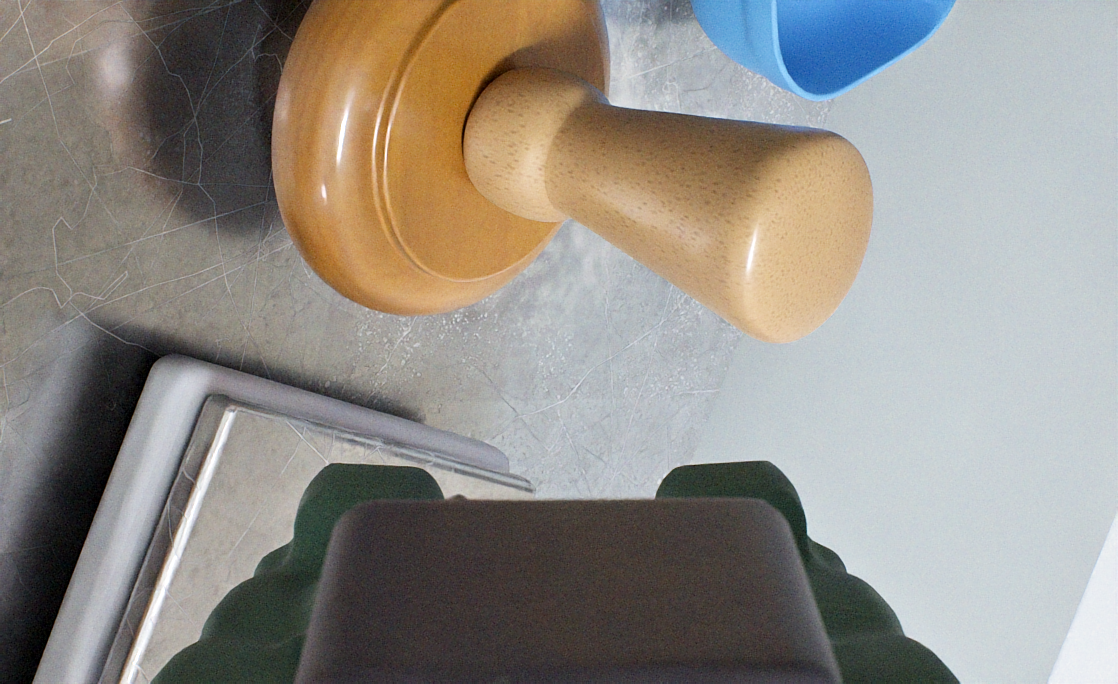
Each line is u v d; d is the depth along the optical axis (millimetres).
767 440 772
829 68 654
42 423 524
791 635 135
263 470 531
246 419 521
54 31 491
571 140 506
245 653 228
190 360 528
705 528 154
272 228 560
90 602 525
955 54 760
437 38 509
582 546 151
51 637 530
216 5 523
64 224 510
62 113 500
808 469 761
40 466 527
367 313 595
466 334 628
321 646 134
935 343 743
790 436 767
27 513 529
